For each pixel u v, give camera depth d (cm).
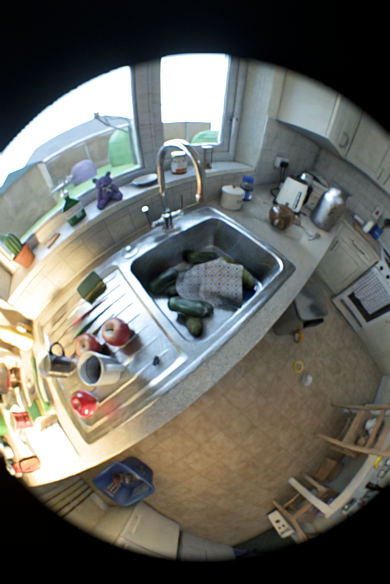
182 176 49.8
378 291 81.5
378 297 84.1
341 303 136.9
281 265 51.2
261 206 68.5
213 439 96.3
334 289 138.1
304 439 91.4
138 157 40.5
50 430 21.3
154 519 35.7
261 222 61.6
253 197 72.6
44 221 30.8
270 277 59.2
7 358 22.2
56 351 35.0
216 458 88.1
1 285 20.7
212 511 55.1
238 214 62.9
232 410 107.5
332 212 53.7
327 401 106.4
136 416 30.6
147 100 15.5
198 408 107.6
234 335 40.6
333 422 95.1
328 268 131.2
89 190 37.7
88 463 20.6
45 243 33.5
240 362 124.2
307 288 103.6
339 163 67.4
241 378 118.8
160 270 63.8
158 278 57.6
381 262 70.5
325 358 125.3
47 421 23.5
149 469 75.8
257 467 82.3
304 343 131.8
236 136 51.4
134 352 37.8
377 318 96.4
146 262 54.9
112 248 51.9
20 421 14.2
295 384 115.9
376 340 106.8
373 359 121.6
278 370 121.6
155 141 37.1
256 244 56.0
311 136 40.3
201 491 69.9
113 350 37.5
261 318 42.8
